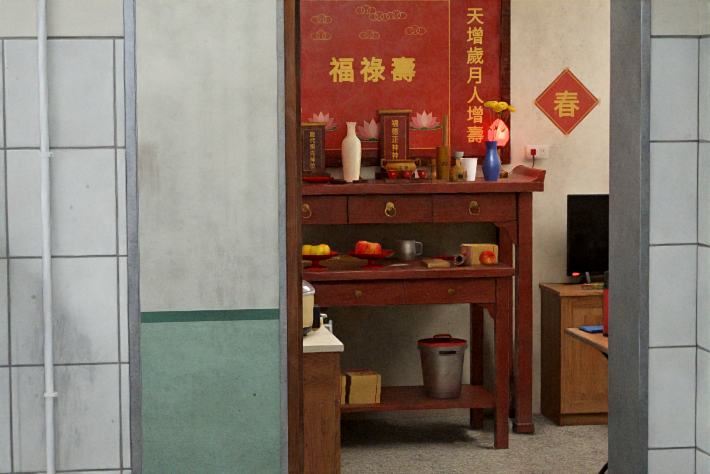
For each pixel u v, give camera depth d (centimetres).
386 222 896.3
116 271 342.1
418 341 892.3
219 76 481.6
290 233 487.8
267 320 488.7
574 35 956.8
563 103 958.6
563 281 966.4
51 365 339.9
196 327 485.9
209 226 484.3
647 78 354.2
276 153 485.5
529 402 914.4
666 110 356.0
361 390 875.2
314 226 943.6
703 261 355.7
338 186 887.9
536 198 960.5
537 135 957.9
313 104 937.0
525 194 905.6
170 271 483.7
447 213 900.6
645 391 359.2
